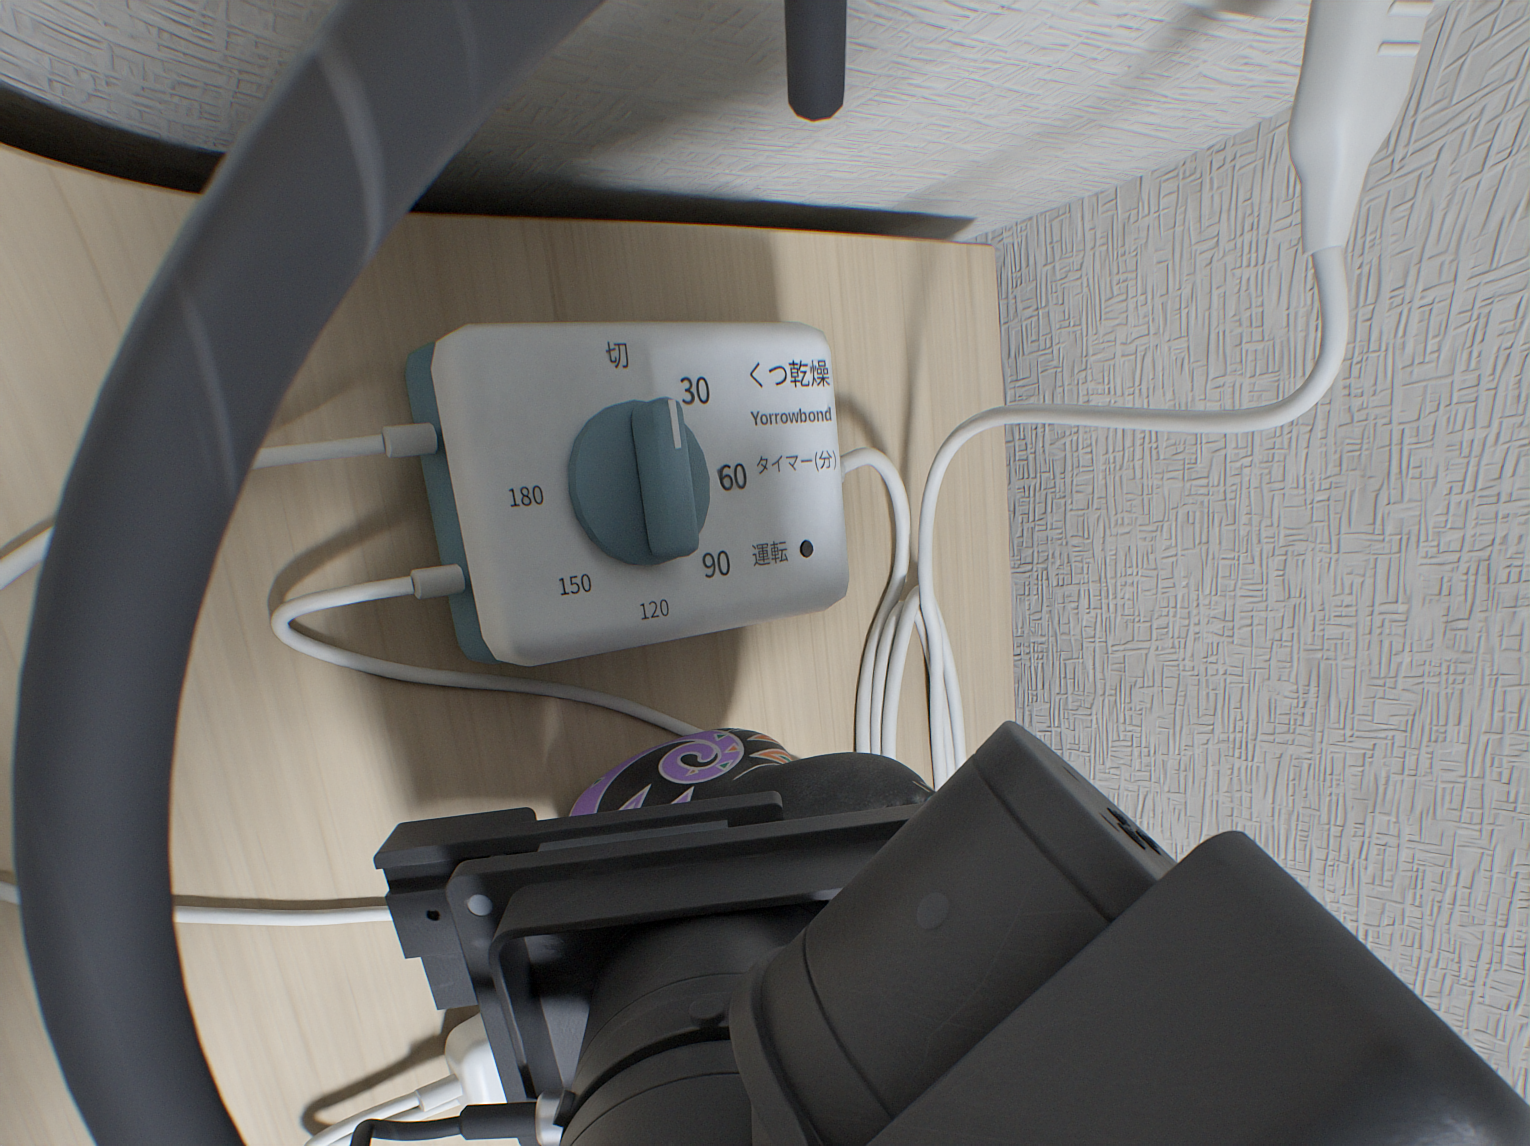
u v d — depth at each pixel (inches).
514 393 8.74
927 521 13.02
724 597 10.43
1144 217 13.05
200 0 7.10
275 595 9.42
